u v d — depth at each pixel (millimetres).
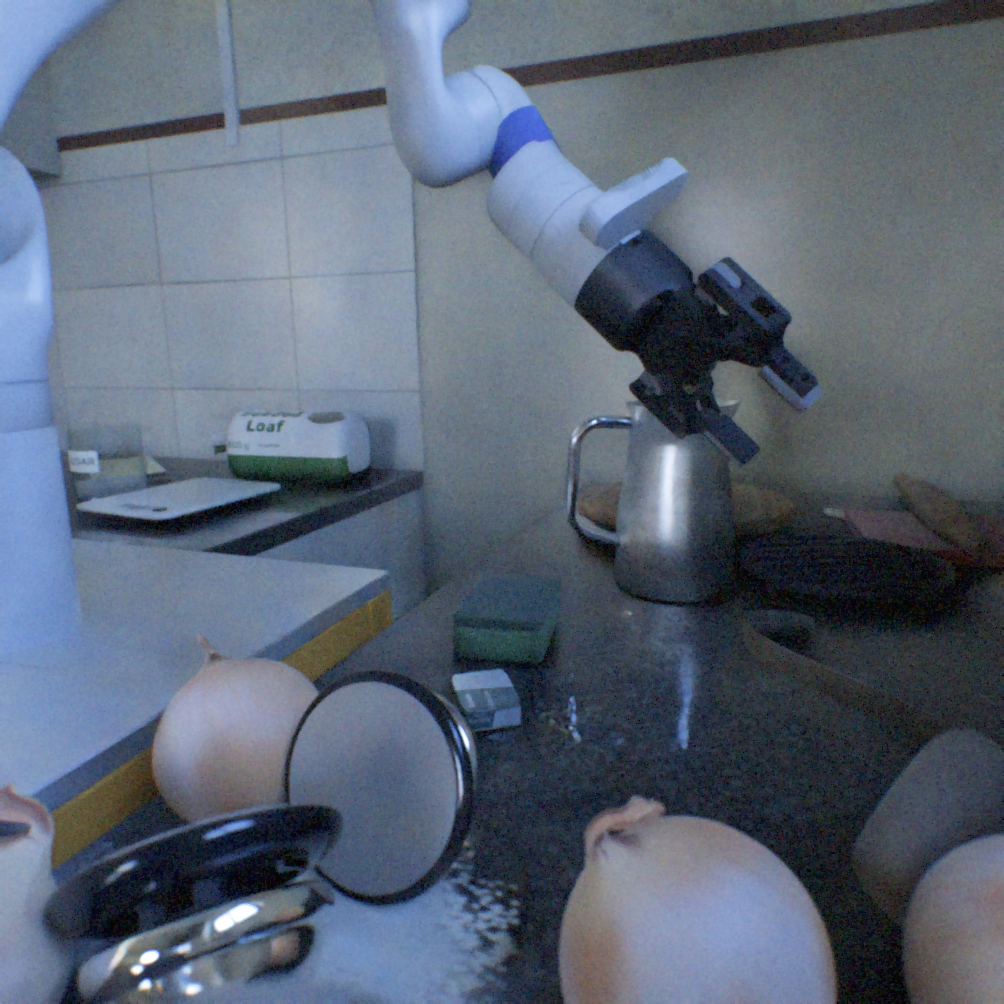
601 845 207
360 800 286
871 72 928
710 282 441
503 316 1163
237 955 199
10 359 442
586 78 1050
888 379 988
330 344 1277
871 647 515
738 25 970
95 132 1378
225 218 1303
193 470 1299
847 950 259
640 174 461
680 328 482
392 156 1169
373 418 1275
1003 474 962
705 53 990
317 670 526
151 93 1317
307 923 217
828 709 429
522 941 265
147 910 230
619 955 189
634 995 183
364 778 287
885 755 380
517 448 1198
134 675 427
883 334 980
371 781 286
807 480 1049
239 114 1260
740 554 680
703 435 534
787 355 450
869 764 373
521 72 1081
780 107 971
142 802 377
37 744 353
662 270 476
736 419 1068
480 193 1138
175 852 200
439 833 270
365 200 1200
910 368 976
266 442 1150
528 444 1190
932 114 914
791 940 187
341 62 1177
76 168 1401
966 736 259
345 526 1043
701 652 510
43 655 456
